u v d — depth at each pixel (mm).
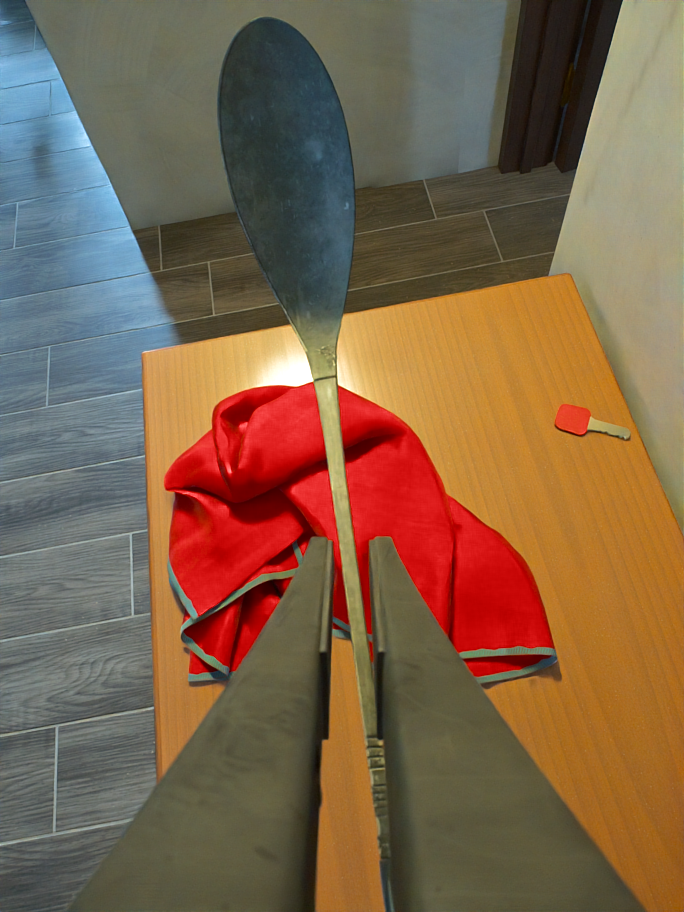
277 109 190
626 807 379
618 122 448
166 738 418
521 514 463
